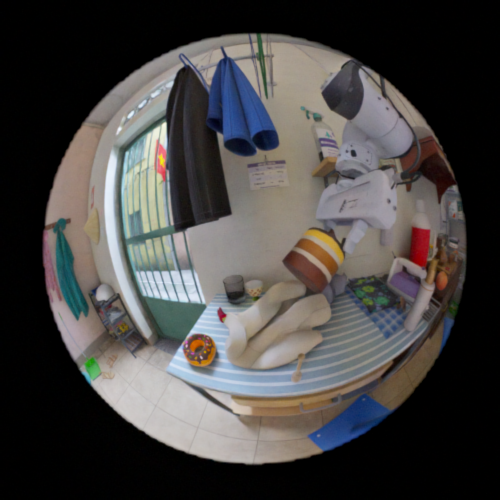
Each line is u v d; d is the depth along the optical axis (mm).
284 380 182
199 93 187
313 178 458
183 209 216
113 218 740
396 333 161
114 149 518
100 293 601
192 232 566
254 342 282
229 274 591
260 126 186
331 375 160
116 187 716
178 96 129
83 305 464
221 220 539
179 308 948
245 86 147
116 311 736
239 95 175
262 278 577
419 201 251
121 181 737
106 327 759
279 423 295
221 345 300
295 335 274
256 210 515
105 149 479
